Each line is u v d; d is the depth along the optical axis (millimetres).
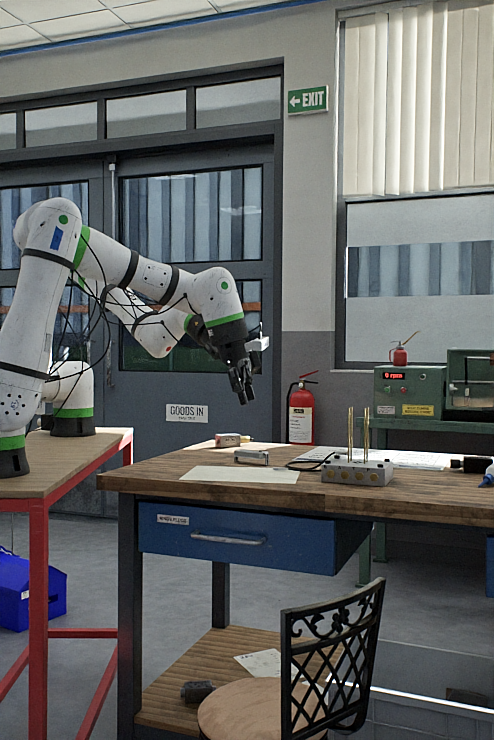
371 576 3697
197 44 4370
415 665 1933
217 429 4545
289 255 4197
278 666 2176
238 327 1787
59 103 4864
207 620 3094
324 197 4110
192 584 3553
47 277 1518
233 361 1799
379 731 1696
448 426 3336
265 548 1721
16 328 1498
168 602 3306
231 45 4289
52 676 2577
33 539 1511
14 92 4873
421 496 1615
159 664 2672
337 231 4190
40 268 1513
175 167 4594
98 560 3941
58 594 3130
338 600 1233
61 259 1529
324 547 1667
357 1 4008
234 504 1763
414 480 1807
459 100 3875
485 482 1733
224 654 2259
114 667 2351
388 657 1959
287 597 3380
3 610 3011
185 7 4227
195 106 4516
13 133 5041
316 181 4124
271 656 2245
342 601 1237
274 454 2218
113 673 2323
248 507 1750
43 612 1517
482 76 3826
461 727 1627
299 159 4157
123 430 2567
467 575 3733
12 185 5066
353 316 4197
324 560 1668
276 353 4248
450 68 3883
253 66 4328
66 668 2639
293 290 4195
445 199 3987
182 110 4559
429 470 1954
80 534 4475
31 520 1509
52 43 4749
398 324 4103
